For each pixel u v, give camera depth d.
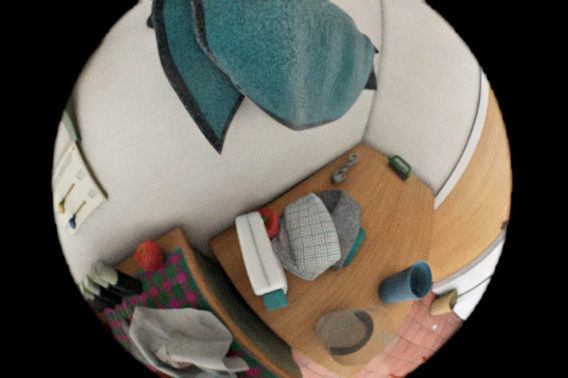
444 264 0.489
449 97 0.240
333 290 0.268
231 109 0.170
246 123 0.260
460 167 0.316
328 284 0.281
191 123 0.187
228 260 0.323
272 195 0.466
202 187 0.268
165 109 0.143
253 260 0.094
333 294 0.260
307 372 0.291
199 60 0.097
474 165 0.238
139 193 0.167
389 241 0.348
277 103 0.142
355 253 0.326
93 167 0.074
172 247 0.219
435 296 0.449
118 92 0.068
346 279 0.285
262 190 0.415
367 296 0.240
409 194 0.492
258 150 0.321
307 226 0.329
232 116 0.178
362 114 0.626
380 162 0.663
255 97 0.128
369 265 0.304
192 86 0.111
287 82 0.132
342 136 0.590
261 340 0.175
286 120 0.161
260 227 0.116
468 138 0.223
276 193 0.476
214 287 0.241
